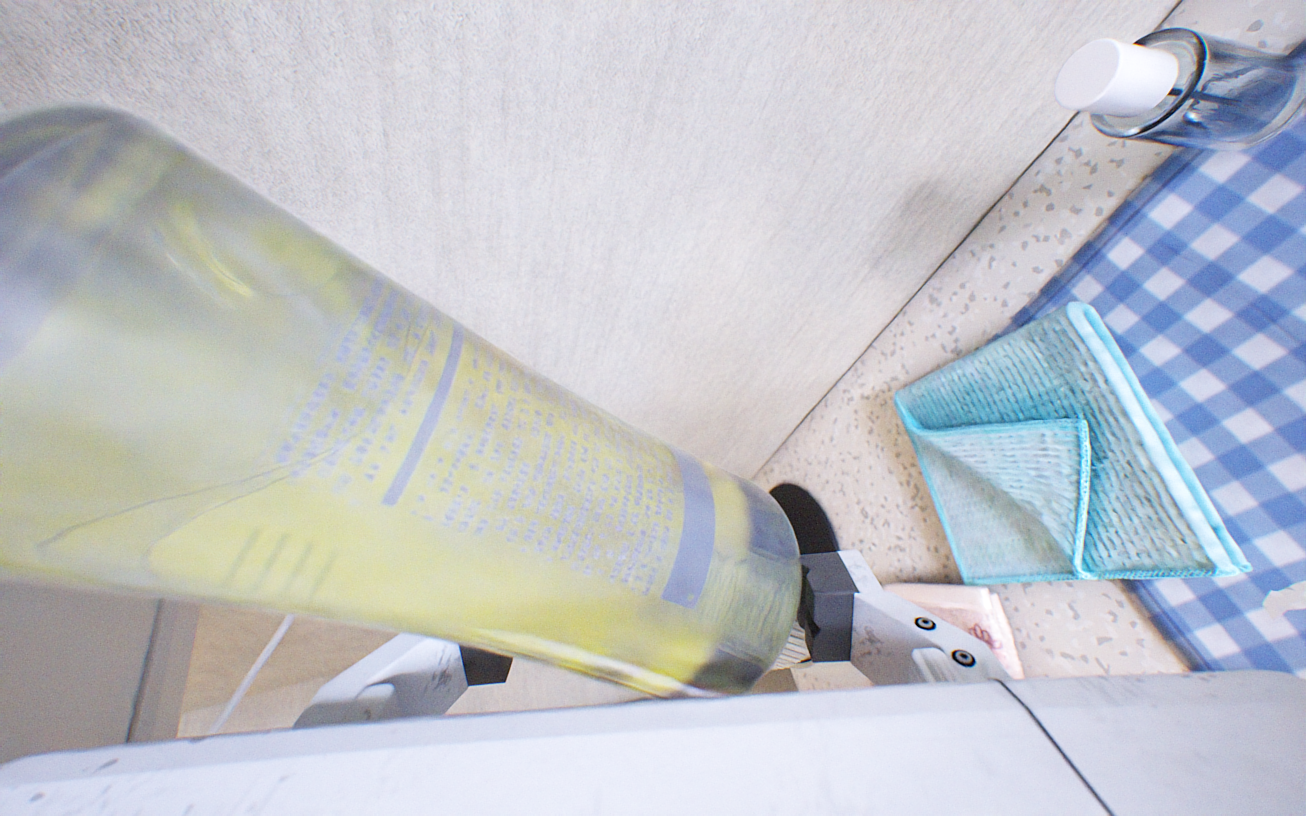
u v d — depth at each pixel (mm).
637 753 71
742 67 233
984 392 351
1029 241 334
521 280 300
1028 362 324
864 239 350
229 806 70
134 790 73
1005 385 338
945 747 69
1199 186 261
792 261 349
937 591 397
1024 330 322
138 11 169
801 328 418
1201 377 265
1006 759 68
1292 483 240
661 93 232
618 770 70
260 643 685
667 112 240
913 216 344
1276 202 239
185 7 171
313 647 762
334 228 243
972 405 362
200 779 73
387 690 94
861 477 487
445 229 259
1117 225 290
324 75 194
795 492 571
